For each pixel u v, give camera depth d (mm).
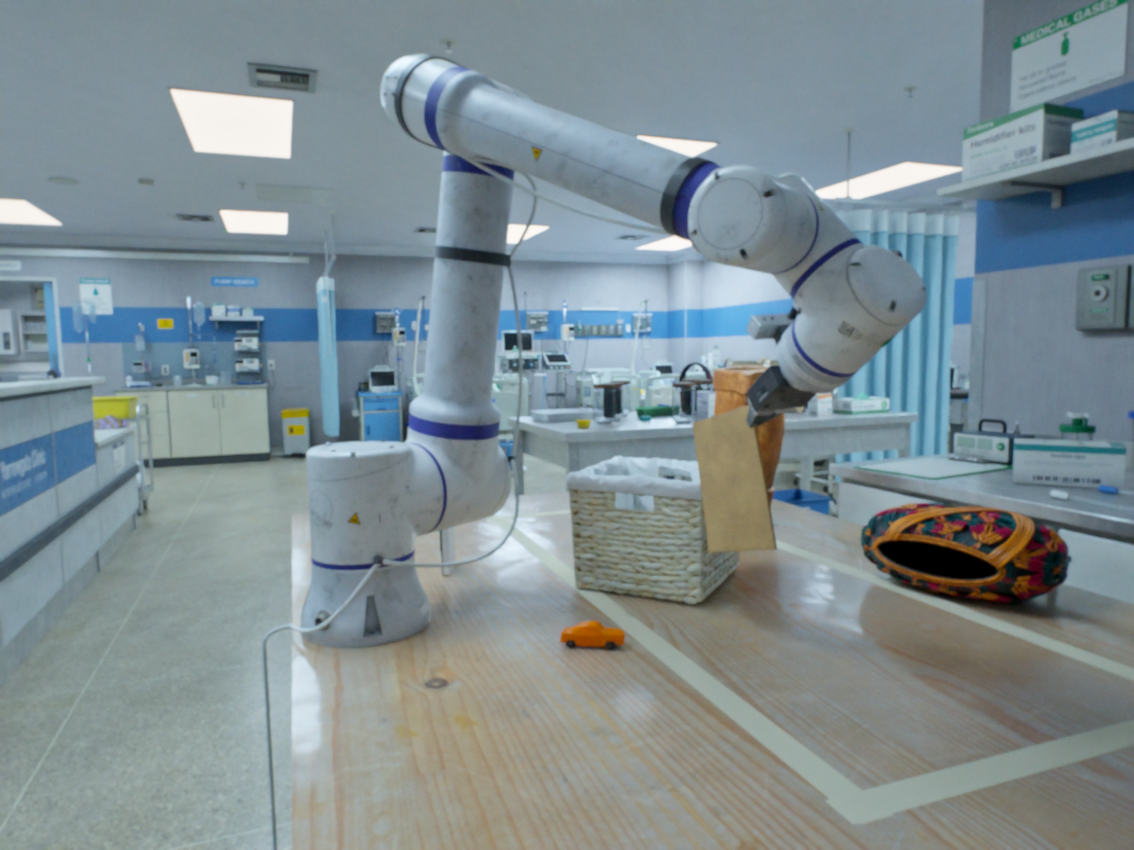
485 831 662
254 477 7512
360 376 9528
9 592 2790
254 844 1820
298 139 4818
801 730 830
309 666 1024
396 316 9451
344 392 9474
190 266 8739
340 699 923
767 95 4128
